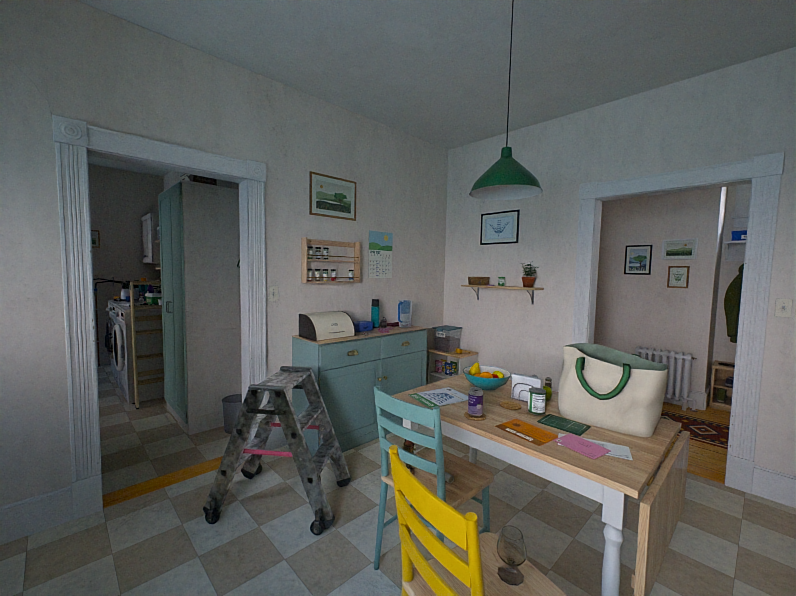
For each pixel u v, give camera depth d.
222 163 2.396
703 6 1.847
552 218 3.218
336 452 2.312
